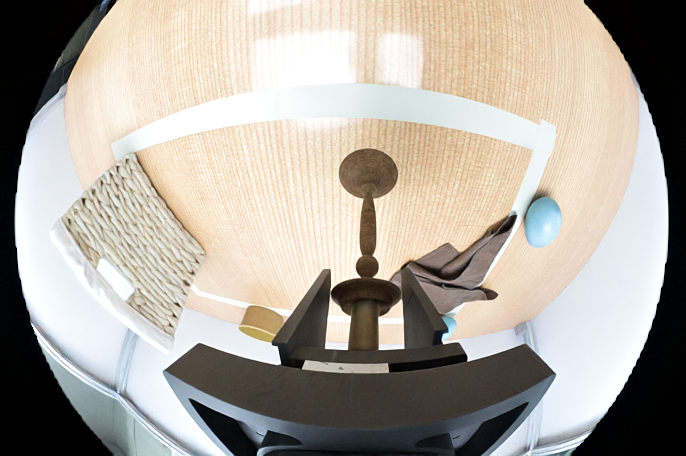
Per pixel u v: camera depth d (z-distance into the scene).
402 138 0.194
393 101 0.171
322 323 0.102
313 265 0.333
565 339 0.290
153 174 0.241
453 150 0.193
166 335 0.206
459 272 0.303
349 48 0.142
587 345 0.177
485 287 0.348
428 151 0.199
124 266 0.174
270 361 0.526
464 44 0.119
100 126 0.166
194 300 0.546
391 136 0.194
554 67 0.091
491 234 0.238
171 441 0.183
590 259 0.271
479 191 0.219
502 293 0.365
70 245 0.081
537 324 0.464
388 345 0.568
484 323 0.474
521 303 0.404
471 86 0.146
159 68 0.135
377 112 0.180
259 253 0.329
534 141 0.162
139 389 0.302
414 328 0.083
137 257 0.201
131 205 0.204
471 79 0.141
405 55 0.140
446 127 0.179
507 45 0.103
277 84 0.167
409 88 0.160
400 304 0.395
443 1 0.092
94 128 0.164
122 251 0.176
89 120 0.147
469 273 0.288
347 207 0.255
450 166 0.205
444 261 0.301
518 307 0.419
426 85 0.156
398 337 0.526
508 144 0.174
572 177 0.171
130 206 0.202
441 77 0.148
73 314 0.166
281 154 0.216
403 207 0.247
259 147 0.212
